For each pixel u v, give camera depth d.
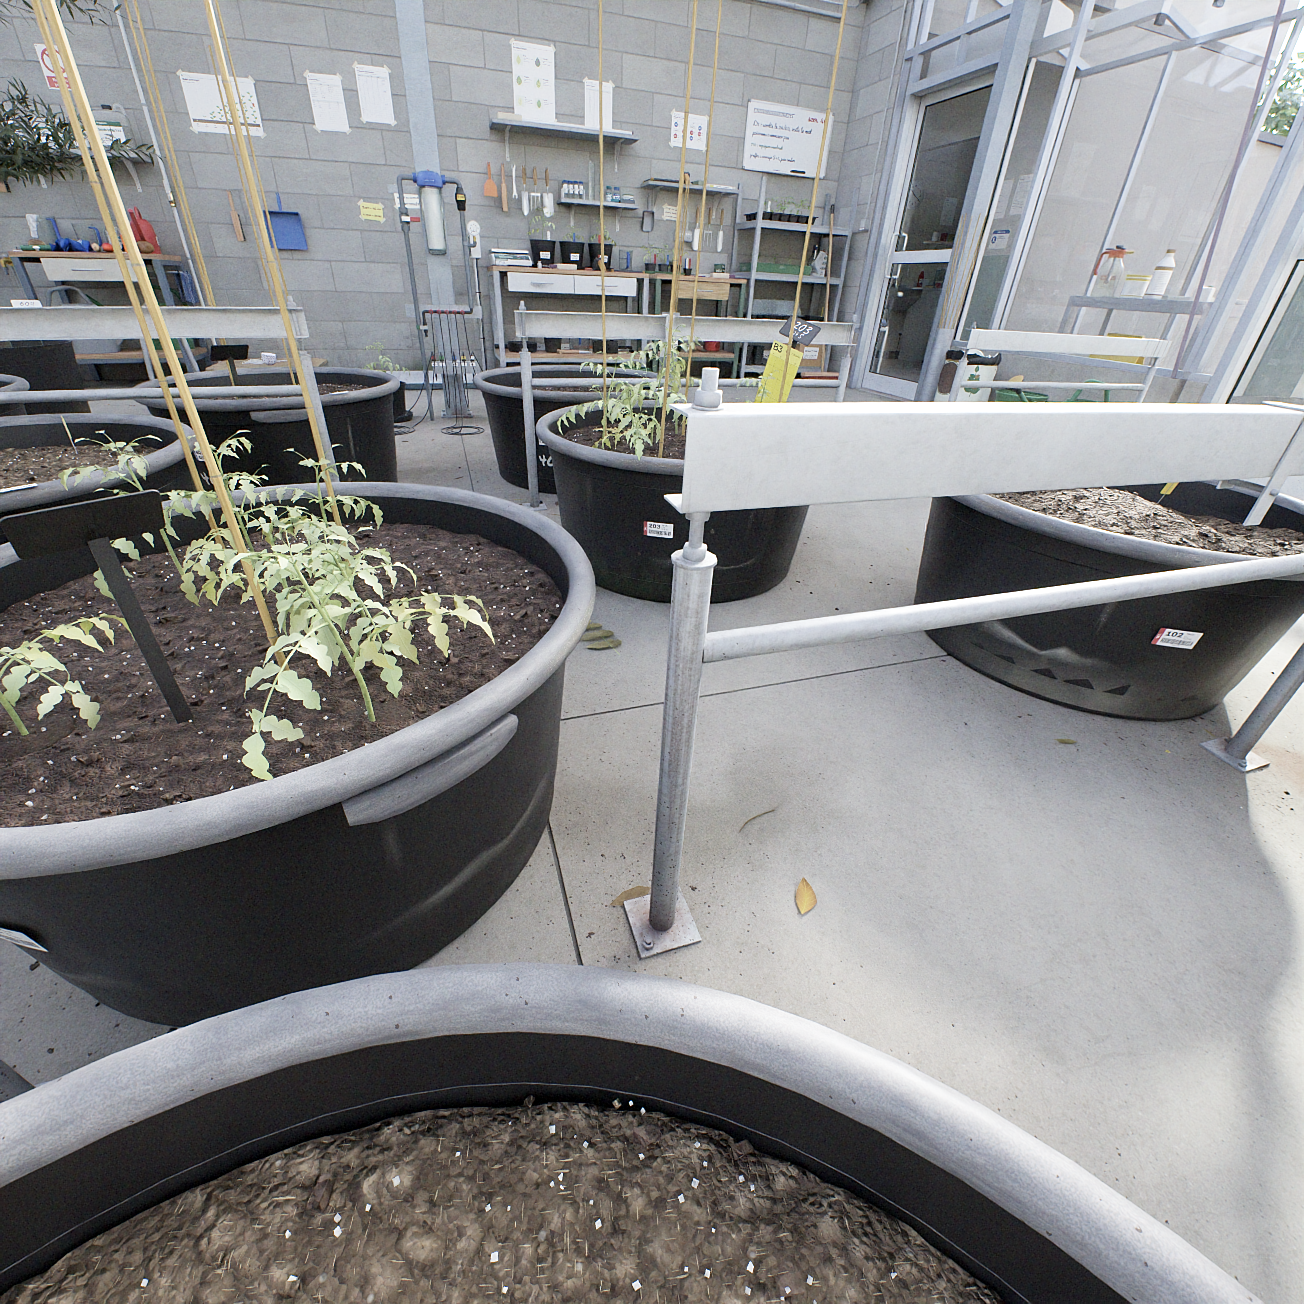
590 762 0.986
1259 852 0.872
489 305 4.704
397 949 0.629
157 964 0.505
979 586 1.201
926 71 5.241
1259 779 1.013
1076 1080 0.601
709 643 0.512
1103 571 1.008
